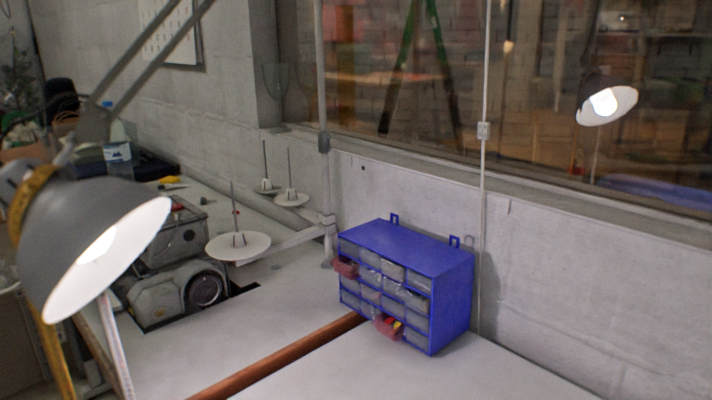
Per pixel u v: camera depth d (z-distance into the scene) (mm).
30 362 1778
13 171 465
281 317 940
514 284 844
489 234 856
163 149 2002
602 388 764
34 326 1731
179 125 1804
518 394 748
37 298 428
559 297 783
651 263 660
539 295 811
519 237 812
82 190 452
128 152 1630
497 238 845
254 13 1268
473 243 889
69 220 427
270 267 1136
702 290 618
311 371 808
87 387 1743
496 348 857
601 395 768
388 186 1023
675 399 678
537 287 810
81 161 1762
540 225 776
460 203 888
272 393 759
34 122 3413
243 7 1270
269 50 1327
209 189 1689
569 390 753
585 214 723
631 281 687
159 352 840
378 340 886
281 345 857
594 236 712
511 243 827
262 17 1287
